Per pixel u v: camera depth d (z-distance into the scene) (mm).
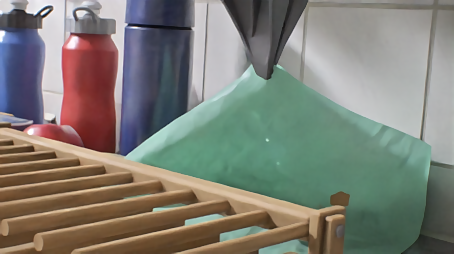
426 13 702
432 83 702
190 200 508
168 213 448
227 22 881
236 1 599
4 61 968
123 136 832
